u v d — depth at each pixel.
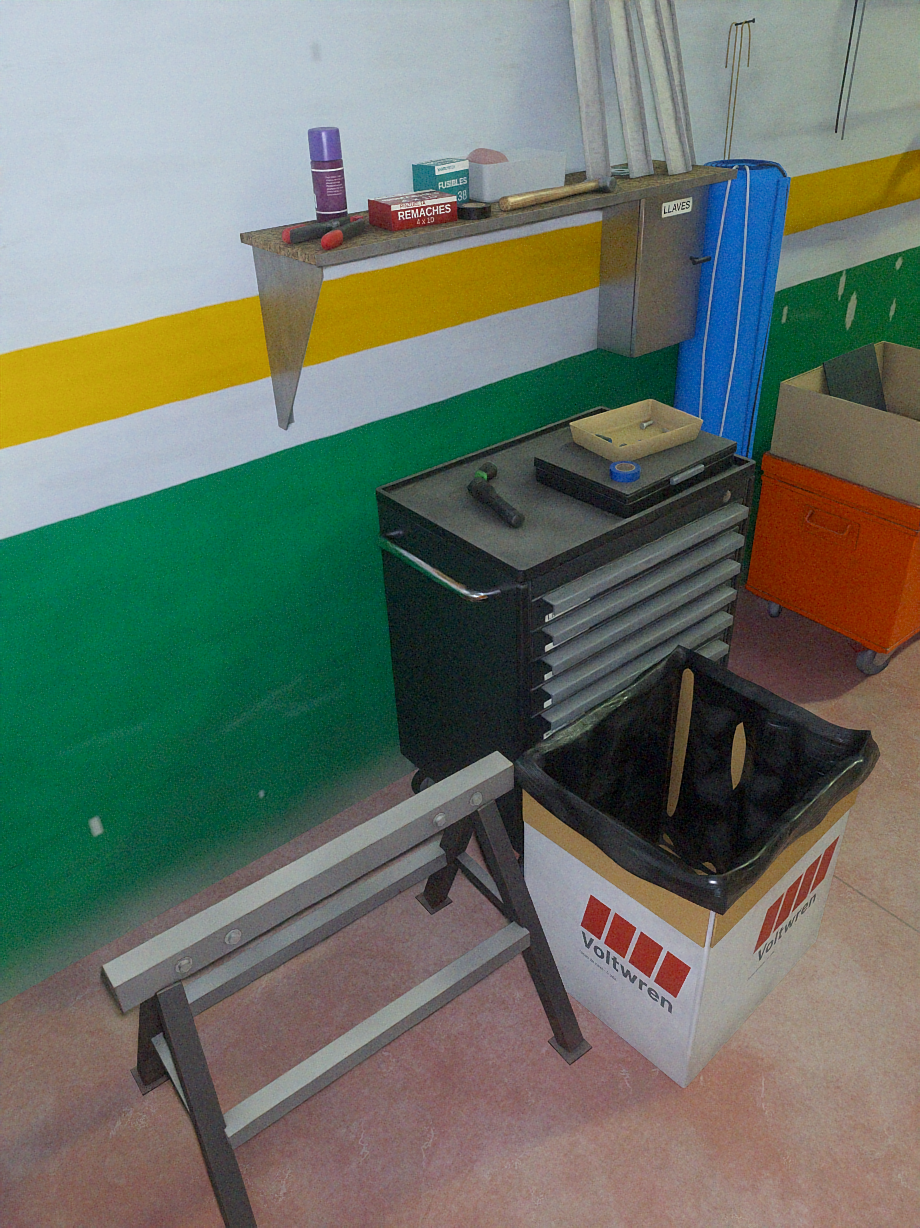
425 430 2.097
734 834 2.091
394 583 2.103
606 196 1.814
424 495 2.015
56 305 1.508
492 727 2.000
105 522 1.710
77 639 1.769
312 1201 1.651
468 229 1.643
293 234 1.537
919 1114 1.740
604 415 2.097
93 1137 1.758
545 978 1.800
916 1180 1.645
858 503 2.571
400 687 2.274
